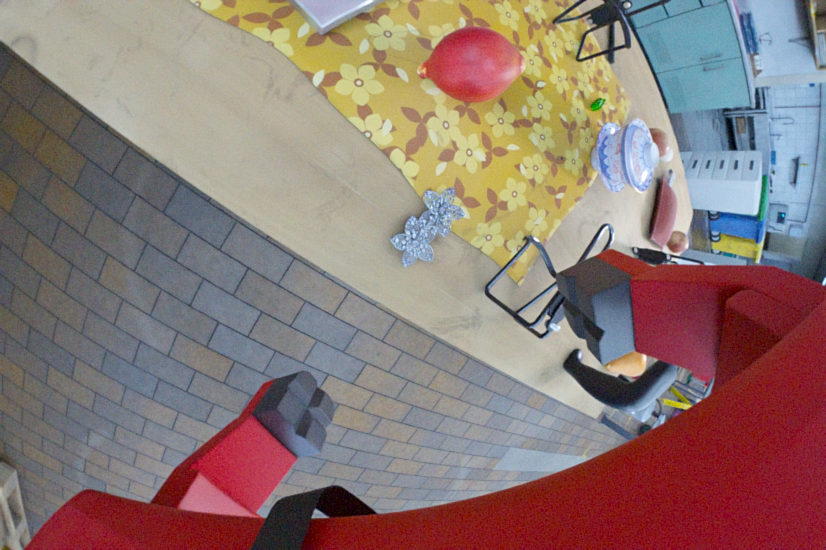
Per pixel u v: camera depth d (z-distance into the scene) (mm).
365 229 238
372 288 254
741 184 1480
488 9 228
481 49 170
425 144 241
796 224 3611
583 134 331
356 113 207
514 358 368
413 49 211
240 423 51
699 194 1903
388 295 263
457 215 273
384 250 251
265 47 160
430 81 227
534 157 301
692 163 1947
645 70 384
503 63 179
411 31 205
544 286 360
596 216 382
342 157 214
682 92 1528
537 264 343
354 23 183
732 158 1617
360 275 246
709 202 1864
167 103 139
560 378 442
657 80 1649
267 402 57
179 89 140
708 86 1312
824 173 2344
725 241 3205
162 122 142
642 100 392
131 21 100
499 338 344
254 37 154
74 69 88
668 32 1199
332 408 72
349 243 235
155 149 145
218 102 158
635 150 274
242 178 183
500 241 305
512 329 351
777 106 2430
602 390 353
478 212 283
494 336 339
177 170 158
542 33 265
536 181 310
